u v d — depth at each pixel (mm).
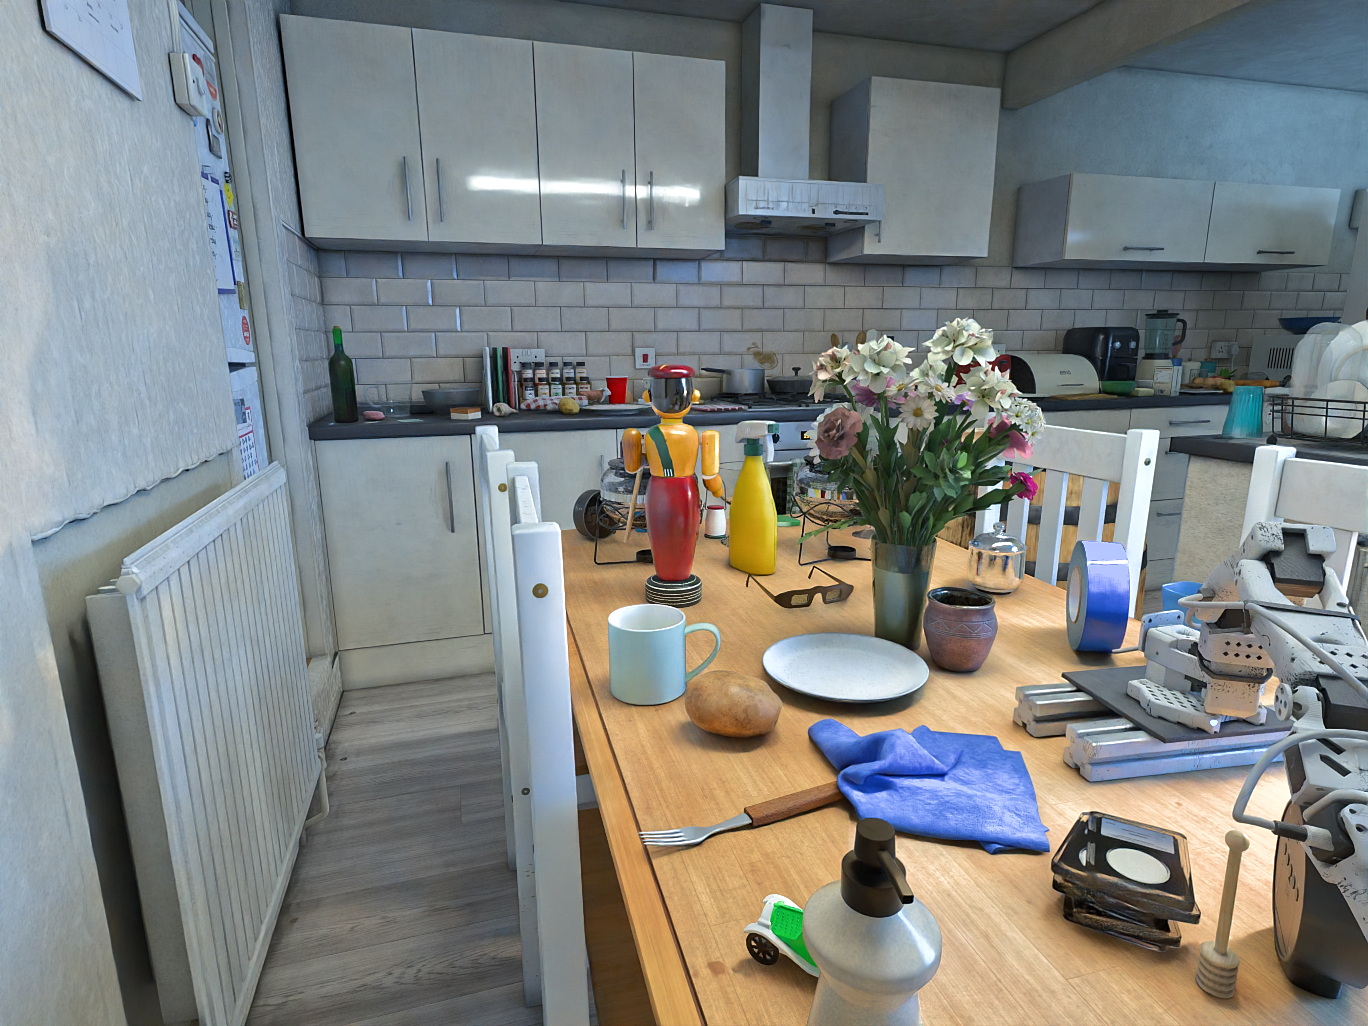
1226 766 738
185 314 1365
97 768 954
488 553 1548
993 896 570
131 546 1093
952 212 3177
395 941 1514
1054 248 3434
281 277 2166
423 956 1476
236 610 1199
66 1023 793
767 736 802
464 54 2544
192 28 1816
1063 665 974
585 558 1477
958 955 516
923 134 3069
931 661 988
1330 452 1655
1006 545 1219
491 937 1521
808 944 373
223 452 1513
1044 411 3207
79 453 945
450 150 2591
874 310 3531
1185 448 1950
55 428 893
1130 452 1360
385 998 1383
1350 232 4272
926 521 970
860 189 2893
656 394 1139
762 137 3024
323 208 2519
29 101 896
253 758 1243
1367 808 426
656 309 3238
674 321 3269
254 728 1249
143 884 980
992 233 3631
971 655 935
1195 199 3516
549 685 688
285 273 2225
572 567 1418
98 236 1042
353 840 1823
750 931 503
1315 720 478
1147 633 785
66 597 908
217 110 1932
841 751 724
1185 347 4103
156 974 1009
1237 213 3601
